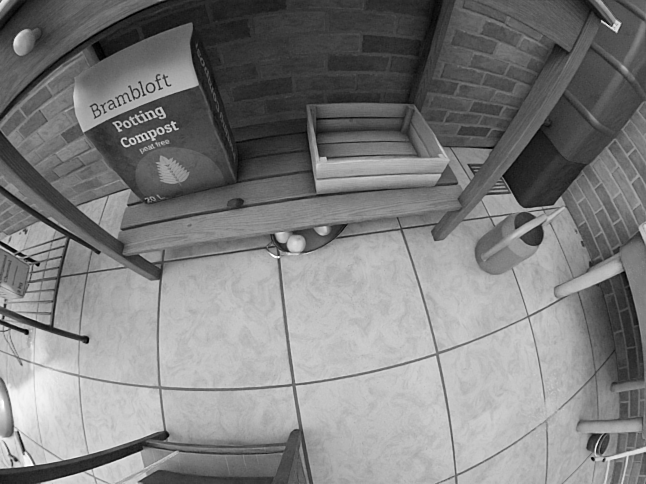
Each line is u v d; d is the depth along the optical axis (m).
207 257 0.795
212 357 0.646
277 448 0.432
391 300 0.729
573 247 0.805
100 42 0.359
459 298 0.724
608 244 0.645
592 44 0.250
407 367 0.633
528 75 0.631
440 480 0.448
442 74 0.693
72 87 0.431
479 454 0.473
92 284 0.734
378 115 0.697
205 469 0.379
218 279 0.760
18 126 0.393
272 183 0.660
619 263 0.381
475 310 0.702
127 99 0.339
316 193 0.637
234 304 0.723
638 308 0.272
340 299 0.733
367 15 0.500
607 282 0.650
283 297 0.737
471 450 0.485
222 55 0.559
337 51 0.612
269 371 0.633
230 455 0.404
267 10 0.459
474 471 0.444
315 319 0.705
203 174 0.589
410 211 0.618
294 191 0.646
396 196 0.640
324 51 0.607
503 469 0.423
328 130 0.741
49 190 0.298
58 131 0.536
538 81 0.263
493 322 0.679
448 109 0.852
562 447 0.393
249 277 0.764
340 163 0.537
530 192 0.833
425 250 0.805
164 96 0.365
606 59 0.228
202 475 0.369
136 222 0.608
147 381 0.591
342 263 0.787
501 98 0.771
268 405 0.588
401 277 0.763
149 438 0.427
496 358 0.621
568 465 0.331
